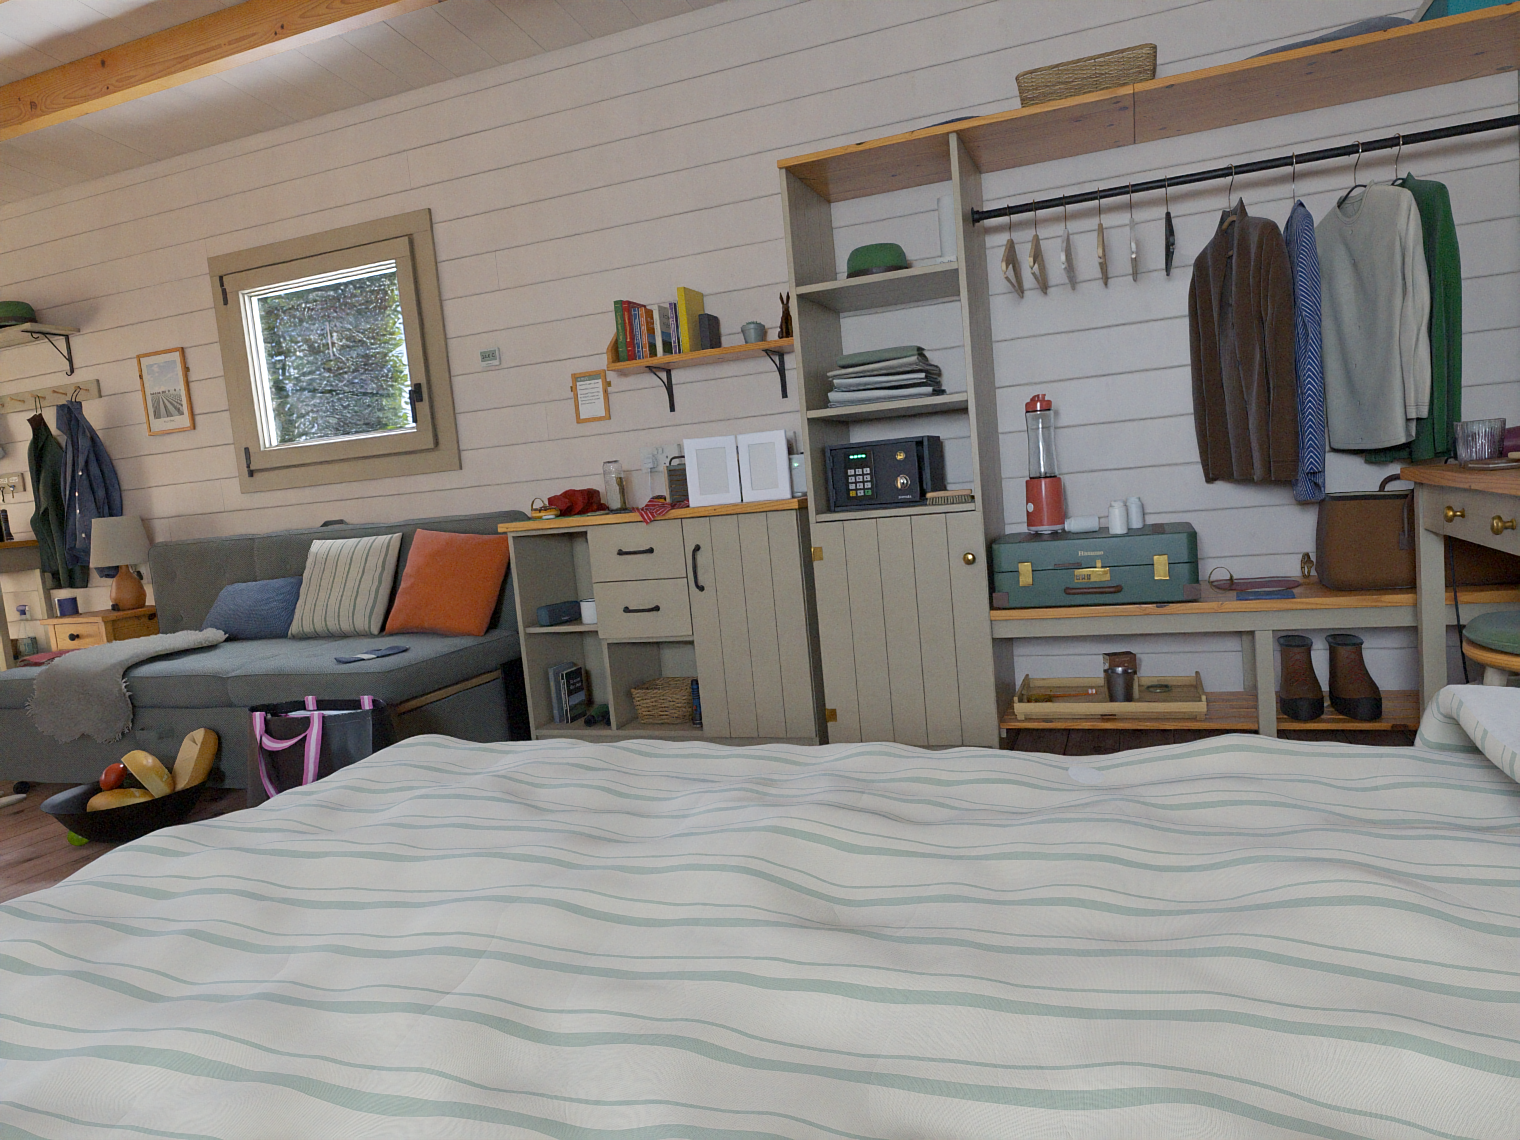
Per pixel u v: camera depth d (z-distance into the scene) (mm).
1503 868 639
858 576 2868
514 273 3651
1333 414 2662
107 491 4495
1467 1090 439
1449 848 672
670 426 3515
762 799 928
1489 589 2359
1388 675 2826
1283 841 706
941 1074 482
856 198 3182
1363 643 2649
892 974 568
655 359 3289
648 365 3318
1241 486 2897
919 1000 543
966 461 3165
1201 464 2858
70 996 655
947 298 3122
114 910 831
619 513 3213
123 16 3185
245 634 3764
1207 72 2392
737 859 750
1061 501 2845
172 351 4264
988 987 544
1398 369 2379
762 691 3068
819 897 709
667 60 3345
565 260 3572
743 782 983
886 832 794
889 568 2833
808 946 609
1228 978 527
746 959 602
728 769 1087
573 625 3333
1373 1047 460
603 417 3580
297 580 3817
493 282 3686
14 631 4877
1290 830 733
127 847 965
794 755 1110
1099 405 3005
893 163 2847
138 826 2817
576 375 3597
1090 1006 520
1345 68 2423
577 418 3617
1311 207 2748
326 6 3028
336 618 3552
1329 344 2656
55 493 4536
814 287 2811
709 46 3288
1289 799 802
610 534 3186
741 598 3054
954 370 3142
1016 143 2768
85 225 4371
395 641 3353
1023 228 3017
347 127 3827
